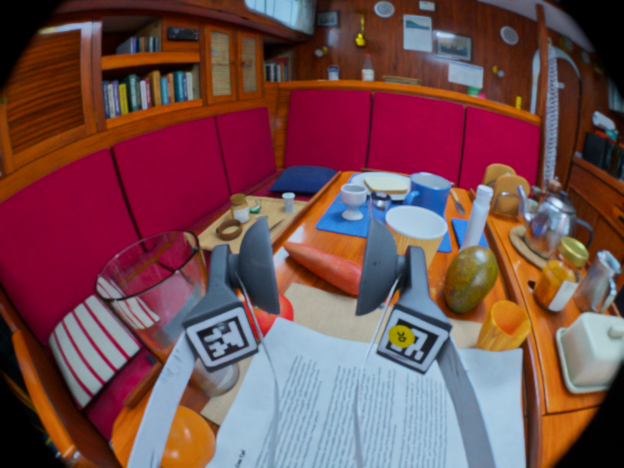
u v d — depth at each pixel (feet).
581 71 2.590
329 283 1.147
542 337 0.712
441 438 0.487
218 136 3.862
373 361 0.768
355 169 5.185
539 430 0.348
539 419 0.381
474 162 4.202
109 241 2.254
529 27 2.889
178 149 3.071
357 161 5.127
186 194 3.324
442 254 1.306
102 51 2.119
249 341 0.245
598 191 2.895
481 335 0.689
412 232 1.252
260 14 3.453
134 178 2.517
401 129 4.594
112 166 2.214
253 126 4.591
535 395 0.468
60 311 1.613
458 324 0.866
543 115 3.261
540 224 1.140
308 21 4.722
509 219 1.669
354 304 1.009
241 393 0.664
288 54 5.840
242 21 3.458
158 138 2.748
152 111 2.692
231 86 4.019
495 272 0.843
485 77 4.281
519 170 3.811
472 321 0.880
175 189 3.122
